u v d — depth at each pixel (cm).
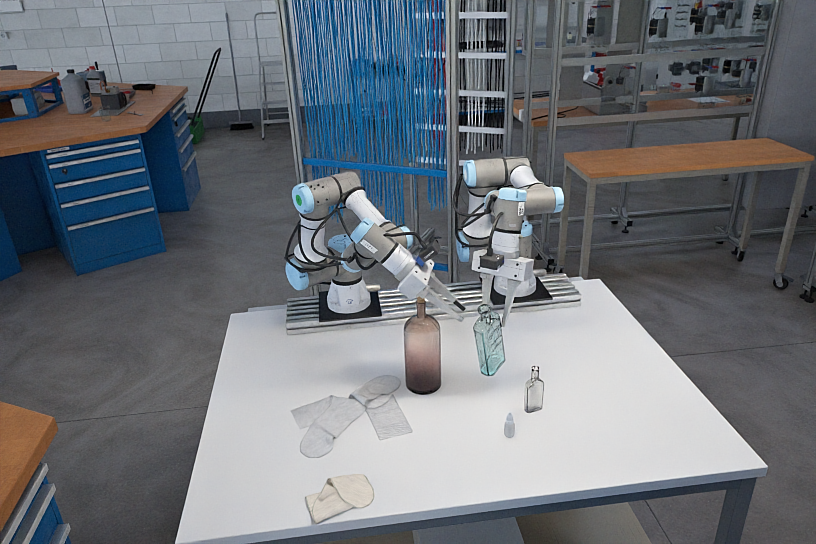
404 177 579.9
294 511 125.3
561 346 174.1
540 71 801.8
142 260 435.8
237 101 754.5
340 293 184.0
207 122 777.0
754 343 319.0
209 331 348.2
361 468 135.2
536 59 794.7
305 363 171.2
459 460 136.2
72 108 446.1
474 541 168.7
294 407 154.5
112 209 416.7
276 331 186.6
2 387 308.5
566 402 152.5
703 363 305.2
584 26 784.9
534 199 152.0
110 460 259.9
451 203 278.1
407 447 140.4
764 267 393.1
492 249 141.6
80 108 446.8
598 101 414.9
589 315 188.4
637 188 530.4
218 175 605.4
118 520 231.6
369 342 179.4
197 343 337.6
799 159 332.9
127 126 408.6
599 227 459.0
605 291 201.3
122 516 233.2
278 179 587.8
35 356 332.1
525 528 193.1
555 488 128.2
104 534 226.2
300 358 173.4
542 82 808.1
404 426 146.4
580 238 442.7
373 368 167.9
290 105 287.6
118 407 290.9
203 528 122.4
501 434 143.1
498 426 145.6
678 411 148.2
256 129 767.6
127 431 275.7
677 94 419.7
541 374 162.9
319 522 122.1
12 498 126.0
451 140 265.8
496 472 132.7
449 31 246.3
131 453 263.1
